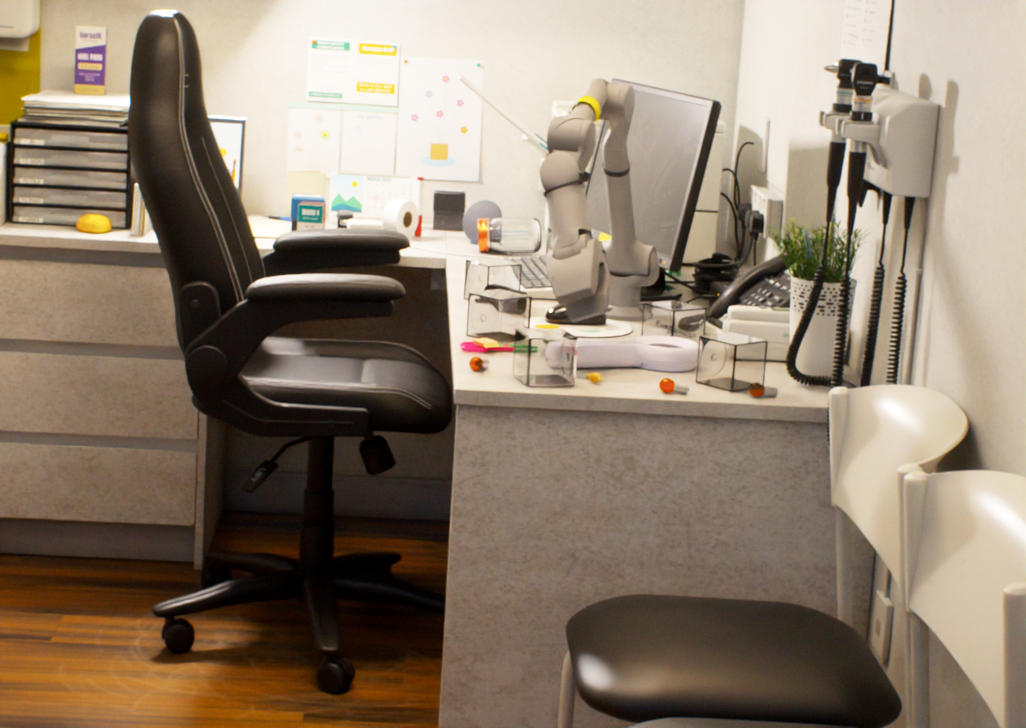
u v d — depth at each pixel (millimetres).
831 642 2882
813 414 3210
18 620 4197
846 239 3421
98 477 4544
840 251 3369
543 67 4908
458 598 3260
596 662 2789
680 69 4923
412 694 3924
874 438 2984
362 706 3848
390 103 4906
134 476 4547
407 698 3902
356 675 4006
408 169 4939
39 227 4528
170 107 3821
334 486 5075
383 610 4398
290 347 4277
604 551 3255
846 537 3089
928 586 2554
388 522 5055
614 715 2694
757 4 4713
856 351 3494
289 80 4890
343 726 3746
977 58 2830
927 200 3065
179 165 3803
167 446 4557
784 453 3236
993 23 2760
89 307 4471
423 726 3769
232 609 4345
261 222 4779
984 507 2471
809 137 4008
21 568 4528
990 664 2304
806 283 3363
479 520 3237
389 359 4244
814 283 3293
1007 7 2698
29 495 4546
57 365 4492
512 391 3184
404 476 5088
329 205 4951
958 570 2486
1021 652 2129
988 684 2293
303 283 3743
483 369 3331
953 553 2509
